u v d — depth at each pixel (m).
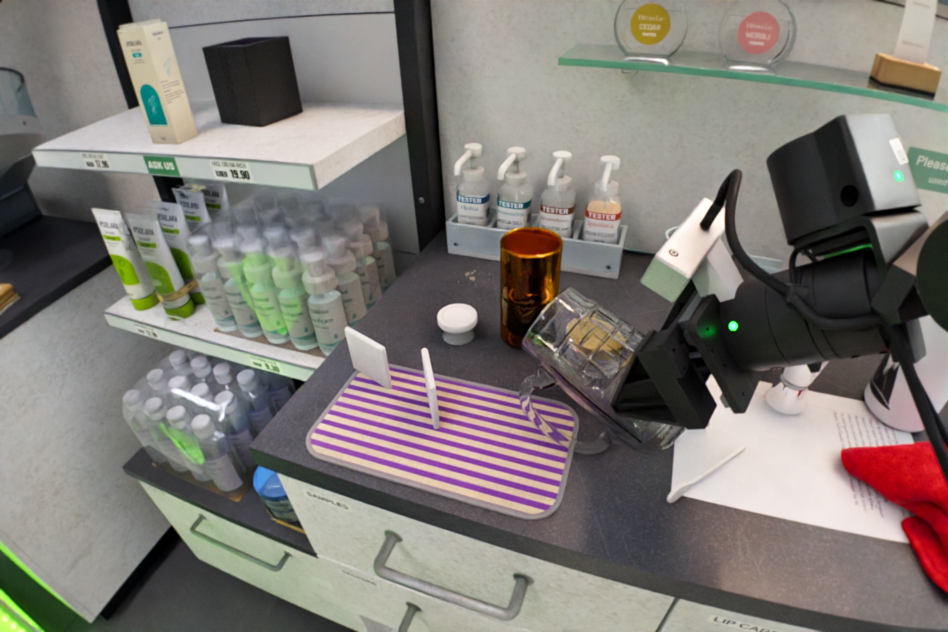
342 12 0.672
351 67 0.718
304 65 0.740
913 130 0.520
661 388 0.326
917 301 0.232
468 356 0.557
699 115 0.602
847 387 0.501
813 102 0.547
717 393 0.501
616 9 0.564
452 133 0.728
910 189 0.242
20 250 1.038
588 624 0.447
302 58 0.734
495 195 0.764
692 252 0.304
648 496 0.410
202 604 1.190
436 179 0.762
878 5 0.463
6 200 1.095
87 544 1.037
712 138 0.613
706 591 0.350
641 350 0.321
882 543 0.359
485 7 0.611
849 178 0.244
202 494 0.927
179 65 0.812
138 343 1.111
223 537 1.002
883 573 0.339
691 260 0.299
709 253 0.312
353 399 0.504
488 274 0.697
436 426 0.465
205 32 0.758
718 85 0.575
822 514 0.385
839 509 0.387
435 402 0.446
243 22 0.727
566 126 0.667
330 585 0.933
